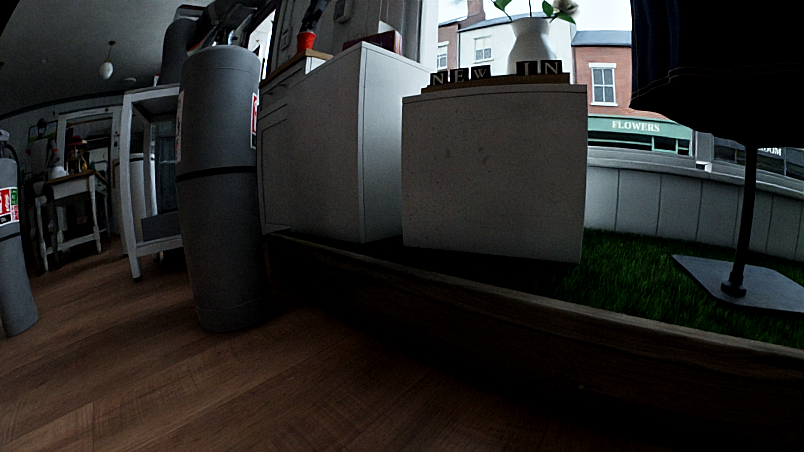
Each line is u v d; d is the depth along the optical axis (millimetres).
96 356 255
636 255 533
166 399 255
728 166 643
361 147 550
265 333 494
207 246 427
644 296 351
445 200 520
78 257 1072
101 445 116
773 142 371
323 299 607
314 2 763
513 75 471
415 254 513
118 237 2150
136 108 573
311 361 426
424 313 419
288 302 648
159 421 212
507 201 481
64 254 1225
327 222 652
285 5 1340
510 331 340
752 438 177
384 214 642
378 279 462
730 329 228
